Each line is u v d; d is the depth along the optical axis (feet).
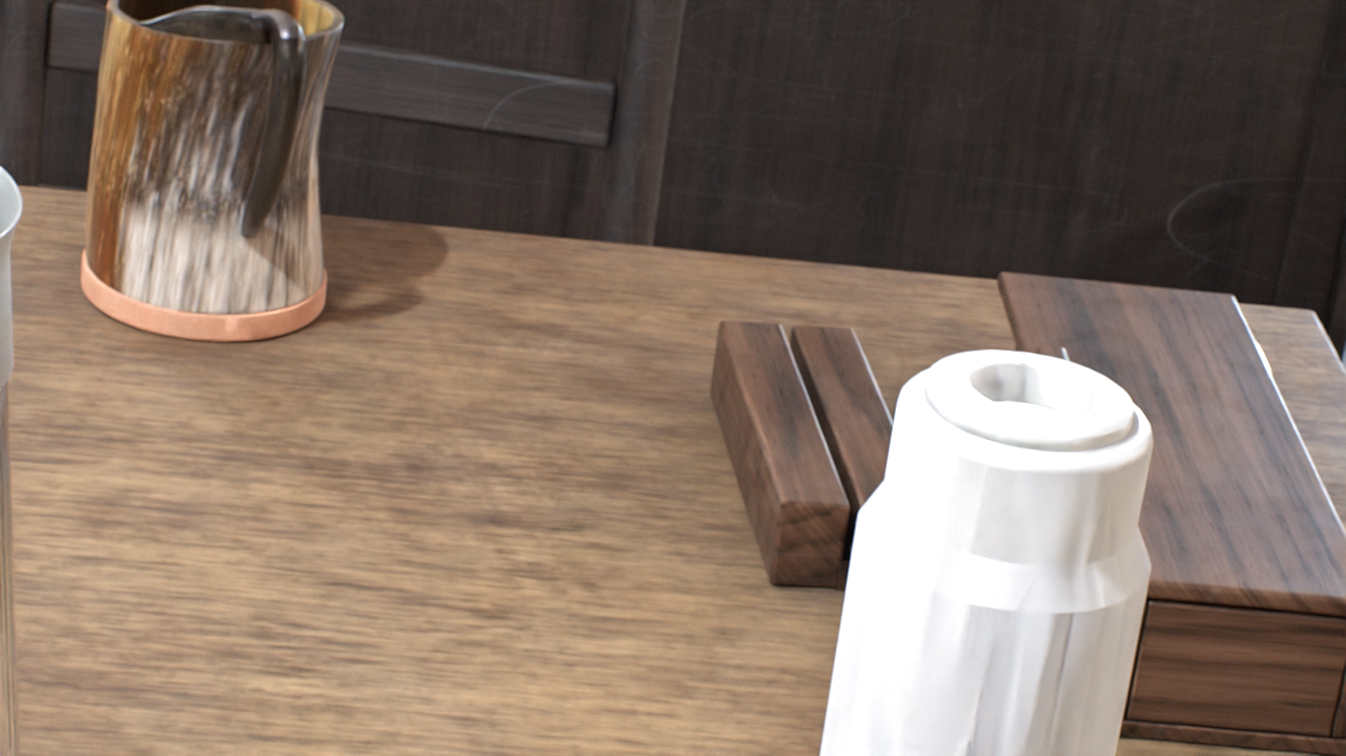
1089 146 9.946
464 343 4.720
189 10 4.452
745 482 4.360
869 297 5.050
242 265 4.608
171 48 4.476
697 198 10.000
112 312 4.645
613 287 4.965
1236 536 3.991
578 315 4.857
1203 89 9.882
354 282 4.866
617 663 3.951
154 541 4.083
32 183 6.757
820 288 5.058
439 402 4.536
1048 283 4.641
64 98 9.815
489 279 4.936
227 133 4.543
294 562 4.078
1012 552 2.638
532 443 4.457
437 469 4.353
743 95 9.880
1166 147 9.949
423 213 9.956
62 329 4.600
